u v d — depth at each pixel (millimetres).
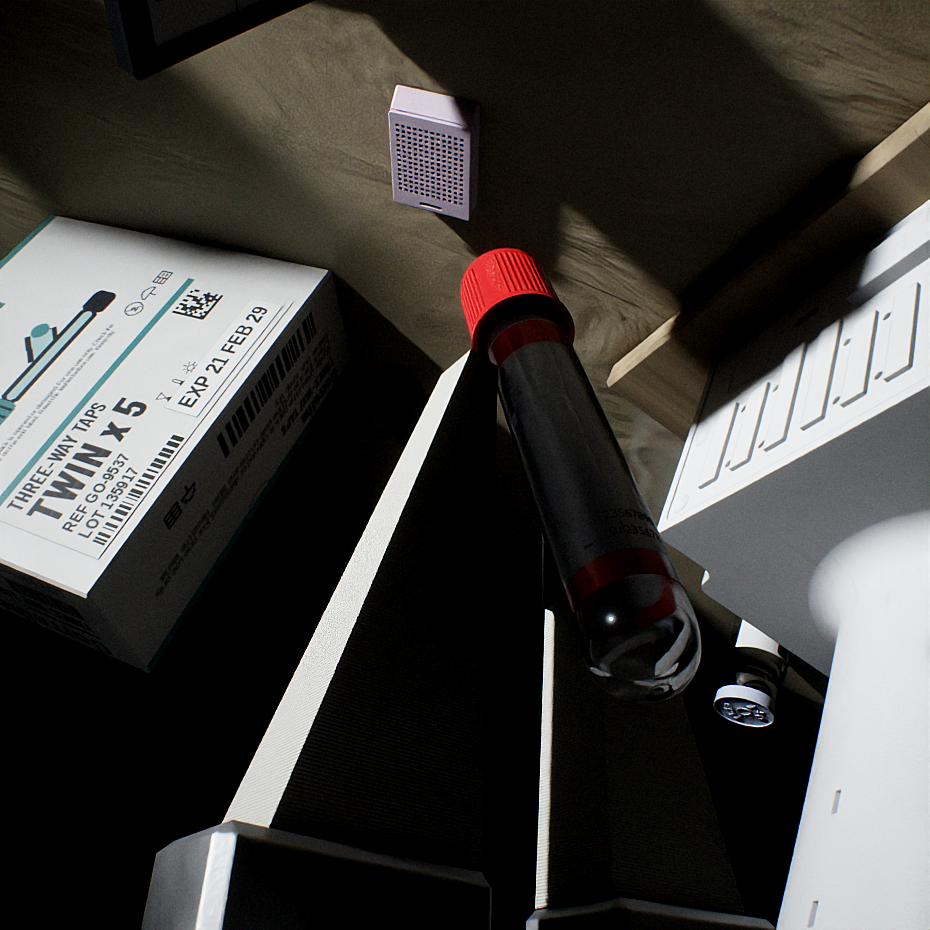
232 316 339
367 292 356
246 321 336
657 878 99
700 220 270
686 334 290
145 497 286
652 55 236
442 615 99
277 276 353
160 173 350
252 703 4202
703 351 293
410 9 254
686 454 265
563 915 97
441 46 259
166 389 316
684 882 101
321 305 352
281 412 345
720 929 98
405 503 104
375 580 96
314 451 464
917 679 185
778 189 251
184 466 294
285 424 351
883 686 191
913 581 203
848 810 177
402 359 380
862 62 214
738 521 232
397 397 400
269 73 291
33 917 5475
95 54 313
